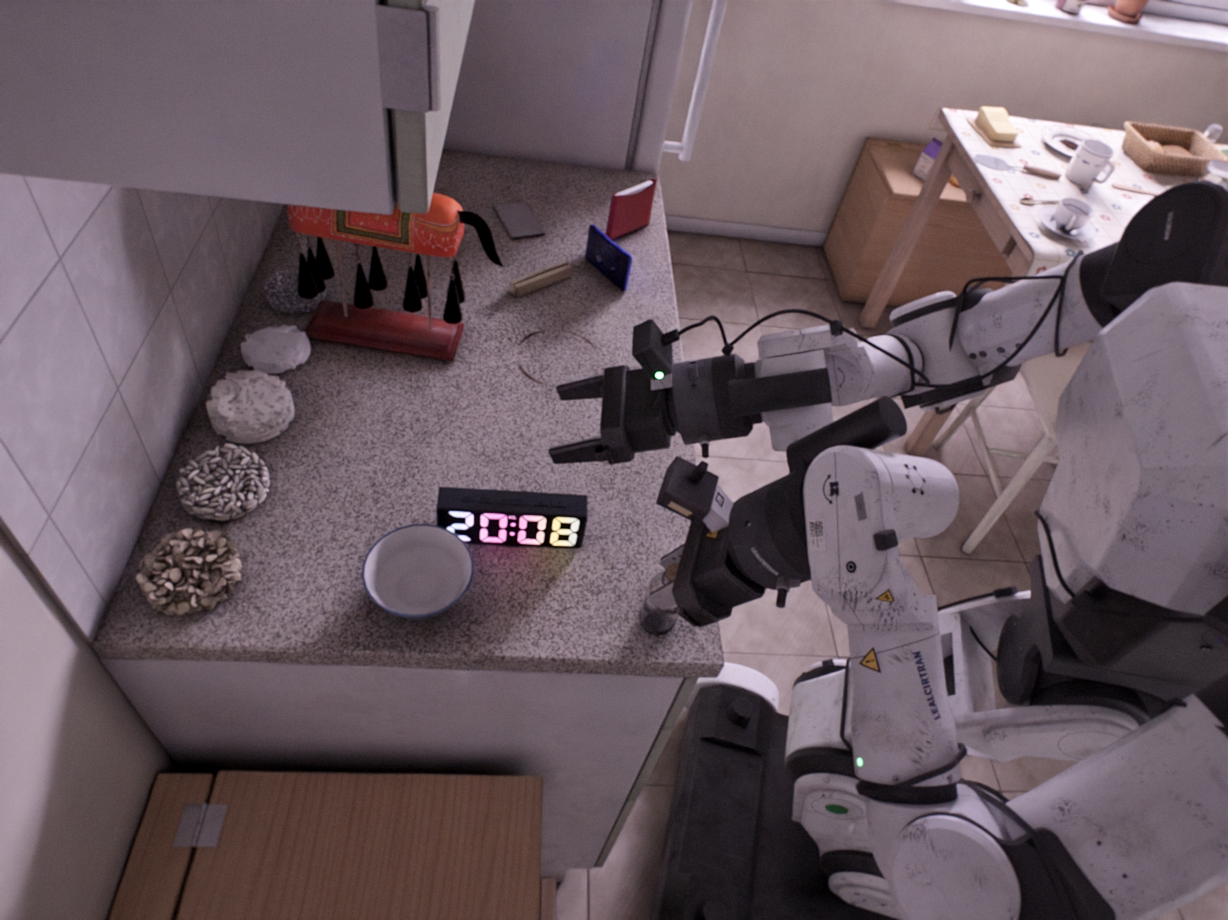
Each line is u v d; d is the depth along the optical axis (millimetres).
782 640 1888
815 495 591
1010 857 490
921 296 2834
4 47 348
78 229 673
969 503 2272
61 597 688
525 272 1217
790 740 1096
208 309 967
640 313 1191
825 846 1283
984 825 510
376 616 806
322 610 802
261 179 399
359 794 940
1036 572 850
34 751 676
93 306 706
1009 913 476
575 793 1106
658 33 1291
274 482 896
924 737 544
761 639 1882
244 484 862
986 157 2077
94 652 766
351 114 375
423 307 1130
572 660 807
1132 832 470
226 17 342
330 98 369
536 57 1311
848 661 1076
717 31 1323
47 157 386
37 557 648
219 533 819
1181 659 660
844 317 2777
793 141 2738
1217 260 680
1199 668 666
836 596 573
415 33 349
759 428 2351
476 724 916
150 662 778
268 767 996
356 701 860
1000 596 936
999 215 1940
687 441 826
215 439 924
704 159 2778
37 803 686
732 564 683
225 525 851
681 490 661
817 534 586
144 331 805
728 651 1849
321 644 778
